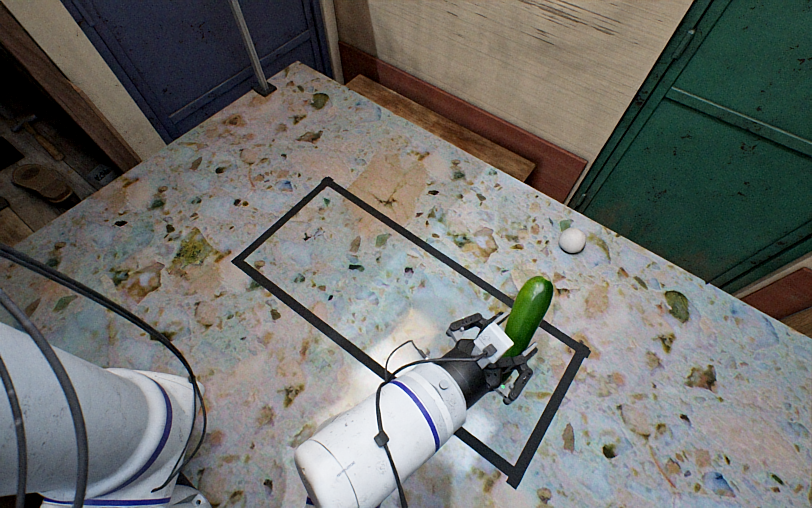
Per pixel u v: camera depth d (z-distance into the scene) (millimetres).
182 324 930
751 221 1435
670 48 1184
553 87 1479
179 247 1040
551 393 864
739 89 1175
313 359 893
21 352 287
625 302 982
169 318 938
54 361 192
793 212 1325
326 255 1036
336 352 903
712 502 764
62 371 193
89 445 378
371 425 414
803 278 1389
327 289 985
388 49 1866
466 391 481
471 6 1452
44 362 311
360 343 915
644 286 1006
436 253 1045
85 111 1094
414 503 754
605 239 1079
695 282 1015
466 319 575
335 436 405
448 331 570
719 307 980
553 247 1063
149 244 1043
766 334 945
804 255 1371
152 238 1053
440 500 757
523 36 1410
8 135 1531
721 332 946
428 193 1152
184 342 908
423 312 958
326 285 991
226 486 762
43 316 934
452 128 1855
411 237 1070
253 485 764
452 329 560
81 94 1116
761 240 1462
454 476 778
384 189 1157
